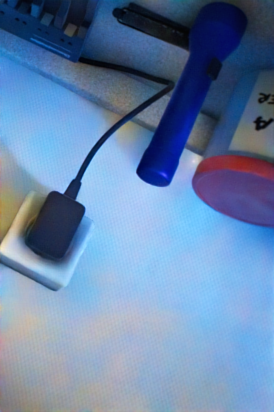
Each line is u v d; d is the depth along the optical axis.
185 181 0.534
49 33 0.502
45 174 0.522
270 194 0.414
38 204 0.464
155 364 0.476
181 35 0.442
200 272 0.506
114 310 0.488
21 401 0.456
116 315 0.486
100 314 0.485
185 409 0.467
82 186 0.522
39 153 0.529
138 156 0.538
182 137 0.377
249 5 0.400
